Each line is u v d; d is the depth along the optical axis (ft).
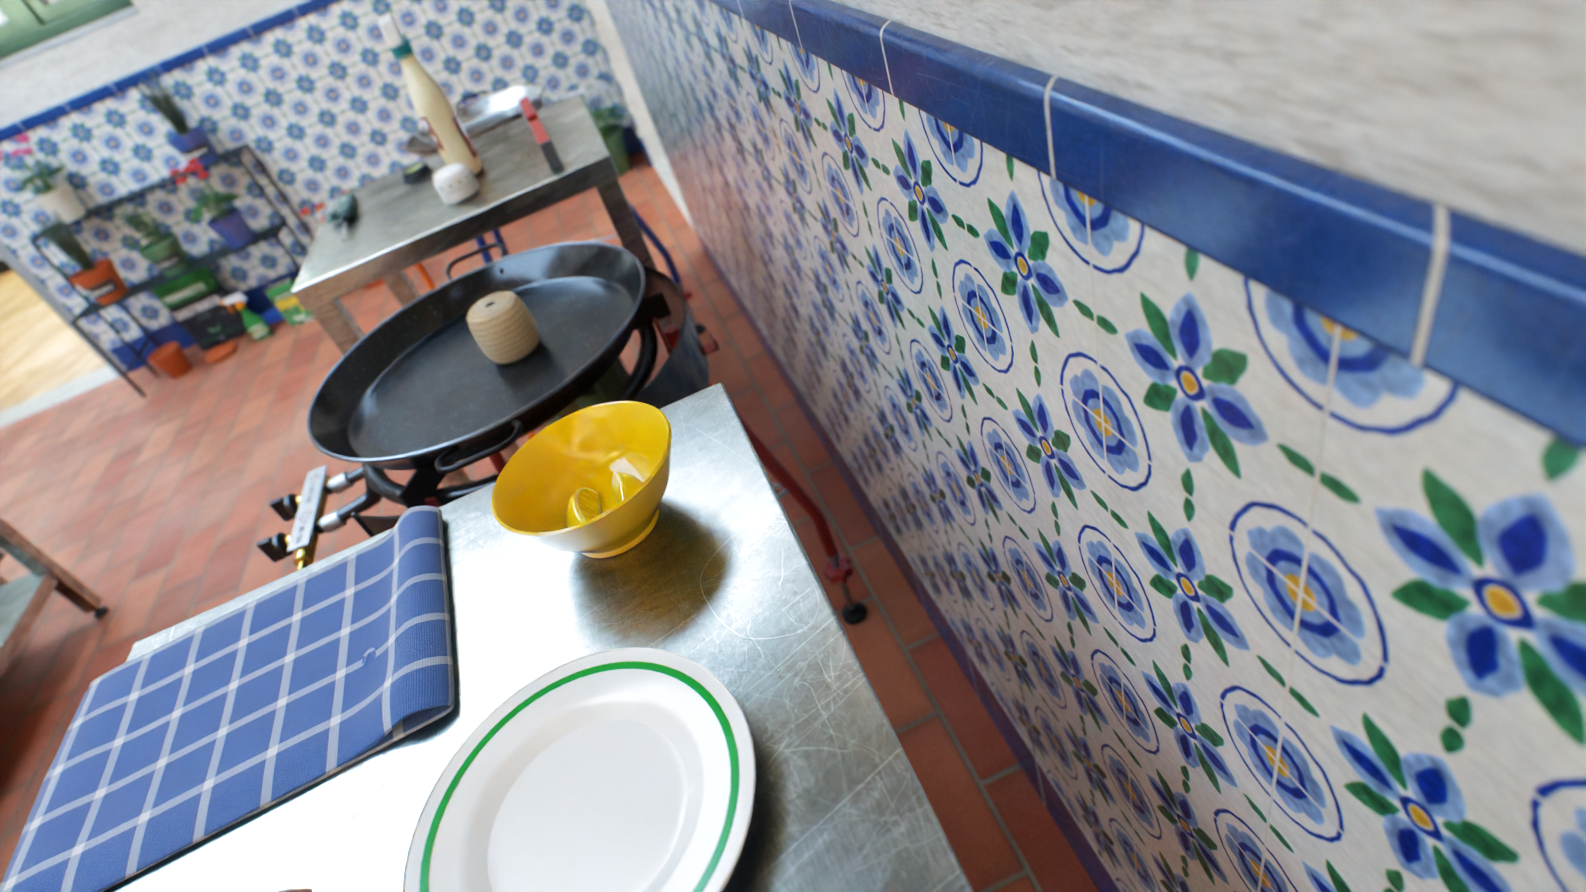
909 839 1.288
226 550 8.119
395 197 5.167
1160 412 1.395
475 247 12.555
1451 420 0.850
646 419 2.065
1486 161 0.740
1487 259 0.720
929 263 2.203
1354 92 0.835
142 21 10.910
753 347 7.919
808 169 3.055
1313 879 1.596
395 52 4.595
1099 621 2.130
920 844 1.277
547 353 3.491
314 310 4.485
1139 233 1.232
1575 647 0.825
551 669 1.787
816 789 1.397
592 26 11.985
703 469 2.147
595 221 11.798
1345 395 0.976
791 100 2.861
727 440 2.209
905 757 1.394
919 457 3.346
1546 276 0.681
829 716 1.493
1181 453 1.387
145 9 10.853
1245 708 1.561
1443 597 0.965
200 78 11.388
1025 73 1.347
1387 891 1.358
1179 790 2.100
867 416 4.082
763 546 1.869
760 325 7.210
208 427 10.547
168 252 11.308
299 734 1.847
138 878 1.706
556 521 2.057
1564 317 0.672
